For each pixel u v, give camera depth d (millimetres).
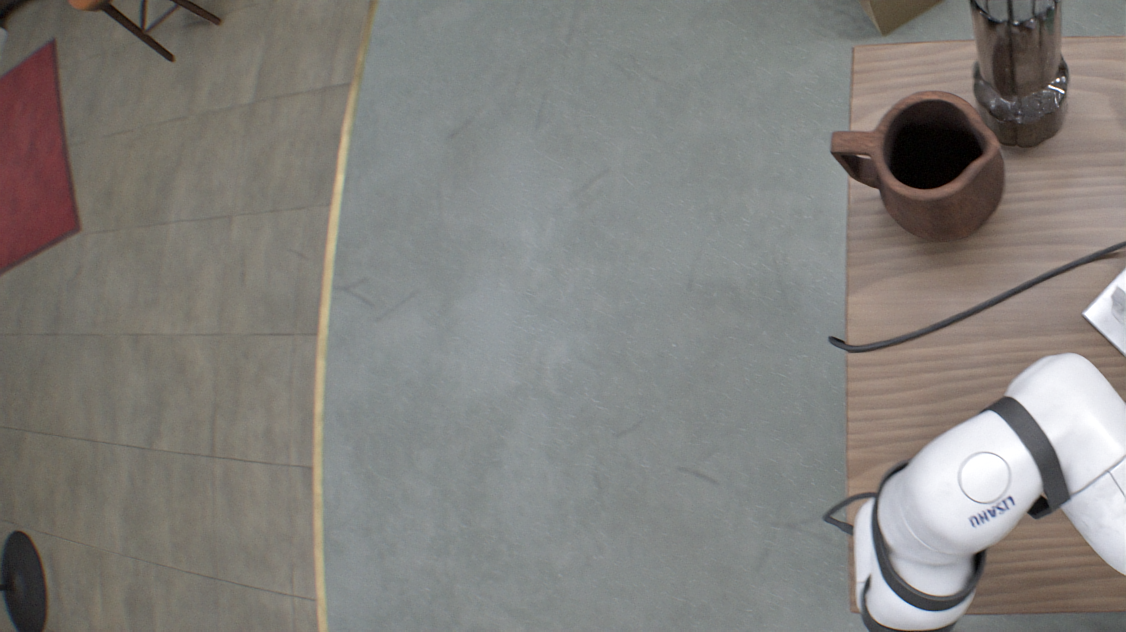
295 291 1761
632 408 1690
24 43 1988
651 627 1617
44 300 1801
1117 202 947
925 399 920
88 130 1890
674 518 1652
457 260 1755
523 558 1645
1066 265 931
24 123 1917
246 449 1700
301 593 1639
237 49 1891
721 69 1802
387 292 1750
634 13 1834
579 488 1666
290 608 1633
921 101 792
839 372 1690
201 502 1681
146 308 1775
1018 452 537
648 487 1663
